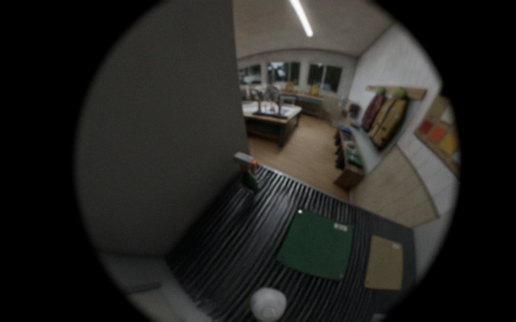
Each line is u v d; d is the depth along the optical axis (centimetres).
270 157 185.2
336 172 154.3
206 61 15.0
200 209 34.2
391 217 34.5
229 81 24.5
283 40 163.8
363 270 14.0
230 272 23.7
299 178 149.1
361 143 127.1
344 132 188.9
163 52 6.0
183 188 24.9
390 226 21.0
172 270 15.2
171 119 15.7
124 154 7.7
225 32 12.2
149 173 14.1
